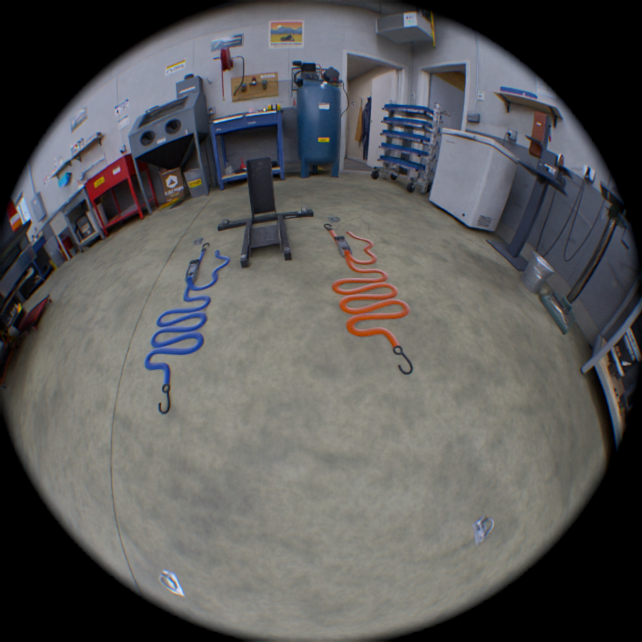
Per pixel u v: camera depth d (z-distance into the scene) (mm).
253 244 861
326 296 701
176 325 616
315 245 927
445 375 498
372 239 982
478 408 419
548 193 601
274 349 564
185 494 283
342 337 591
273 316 643
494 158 723
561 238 640
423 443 383
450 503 264
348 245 866
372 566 183
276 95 1396
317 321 630
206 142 1681
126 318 637
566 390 358
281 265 822
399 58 886
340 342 580
